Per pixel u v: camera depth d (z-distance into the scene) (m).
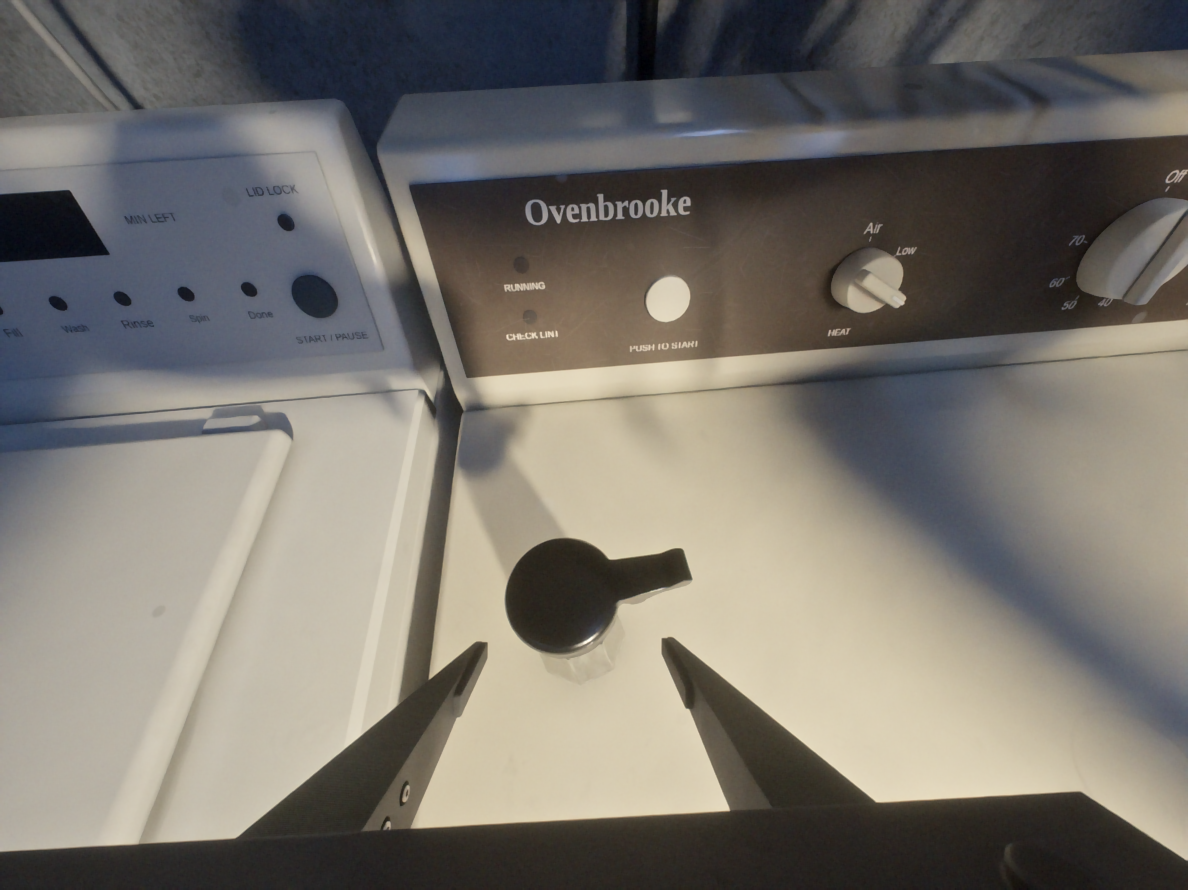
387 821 0.069
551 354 0.318
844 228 0.278
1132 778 0.210
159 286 0.298
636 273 0.285
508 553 0.280
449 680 0.109
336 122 0.264
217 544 0.263
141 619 0.239
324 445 0.331
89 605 0.244
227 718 0.231
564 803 0.209
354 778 0.072
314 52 0.335
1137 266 0.289
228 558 0.261
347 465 0.320
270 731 0.227
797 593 0.262
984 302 0.321
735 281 0.295
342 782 0.071
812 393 0.351
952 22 0.356
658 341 0.319
